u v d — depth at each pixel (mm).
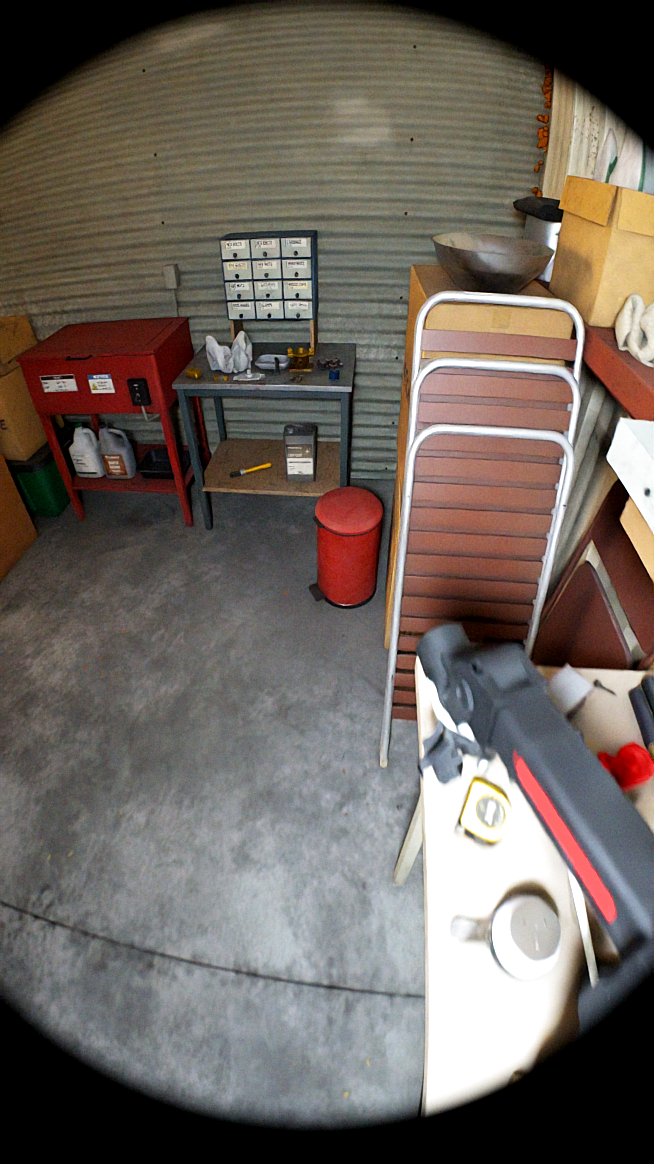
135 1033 1006
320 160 1807
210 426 2693
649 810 657
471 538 1210
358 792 1472
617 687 823
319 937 1183
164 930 1195
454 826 671
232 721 1666
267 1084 934
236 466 2428
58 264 2185
